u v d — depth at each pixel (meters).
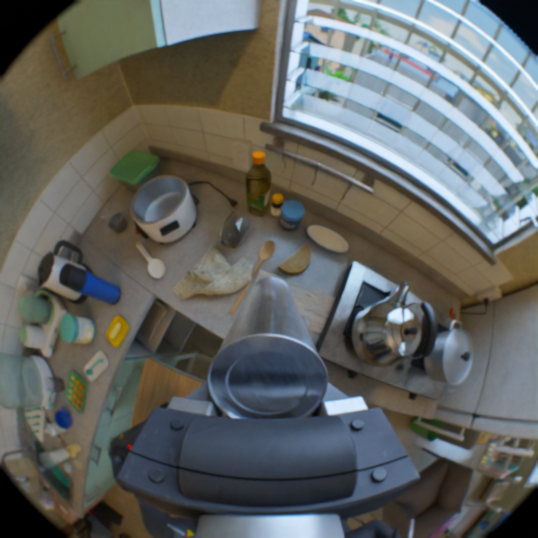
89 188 0.604
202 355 1.235
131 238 0.684
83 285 0.410
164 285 0.635
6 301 0.285
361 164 0.475
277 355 0.095
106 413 0.531
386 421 0.066
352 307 0.582
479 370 0.472
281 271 0.686
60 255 0.566
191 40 0.268
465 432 0.770
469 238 0.440
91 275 0.452
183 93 0.469
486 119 0.246
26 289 0.372
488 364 0.439
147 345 0.906
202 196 0.771
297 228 0.749
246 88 0.409
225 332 0.604
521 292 0.385
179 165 0.831
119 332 0.558
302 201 0.747
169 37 0.121
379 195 0.556
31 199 0.328
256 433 0.052
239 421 0.060
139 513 0.617
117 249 0.663
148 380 0.637
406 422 1.232
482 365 0.468
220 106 0.494
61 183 0.445
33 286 0.428
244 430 0.054
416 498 0.571
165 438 0.056
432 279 0.721
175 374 0.662
